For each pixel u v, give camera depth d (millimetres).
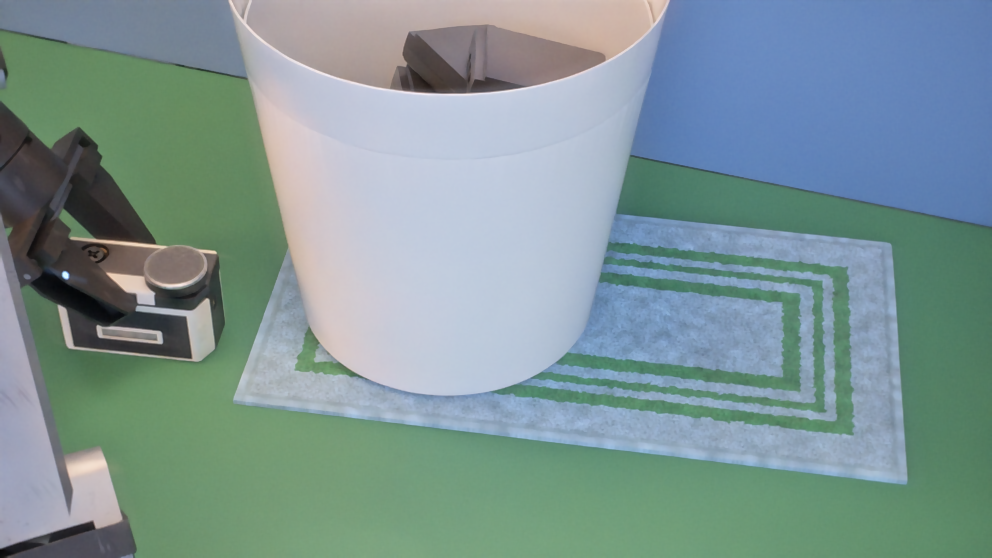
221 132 1346
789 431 1097
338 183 981
